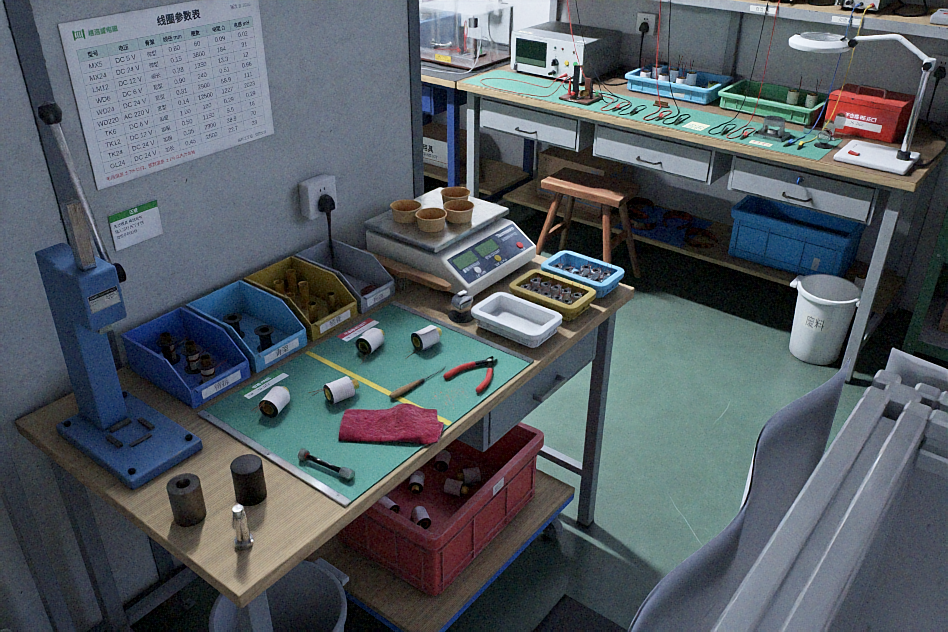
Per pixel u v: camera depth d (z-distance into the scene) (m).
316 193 1.921
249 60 1.700
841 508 0.343
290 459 1.428
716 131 2.911
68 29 1.392
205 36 1.602
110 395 1.449
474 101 3.478
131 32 1.481
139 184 1.595
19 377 1.526
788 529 0.324
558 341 1.765
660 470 2.547
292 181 1.903
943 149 2.755
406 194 2.244
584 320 1.840
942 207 3.156
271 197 1.869
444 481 2.258
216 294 1.773
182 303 1.767
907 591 0.478
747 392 2.900
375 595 1.941
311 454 1.440
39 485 1.633
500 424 1.715
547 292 1.867
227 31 1.637
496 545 2.078
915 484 0.453
